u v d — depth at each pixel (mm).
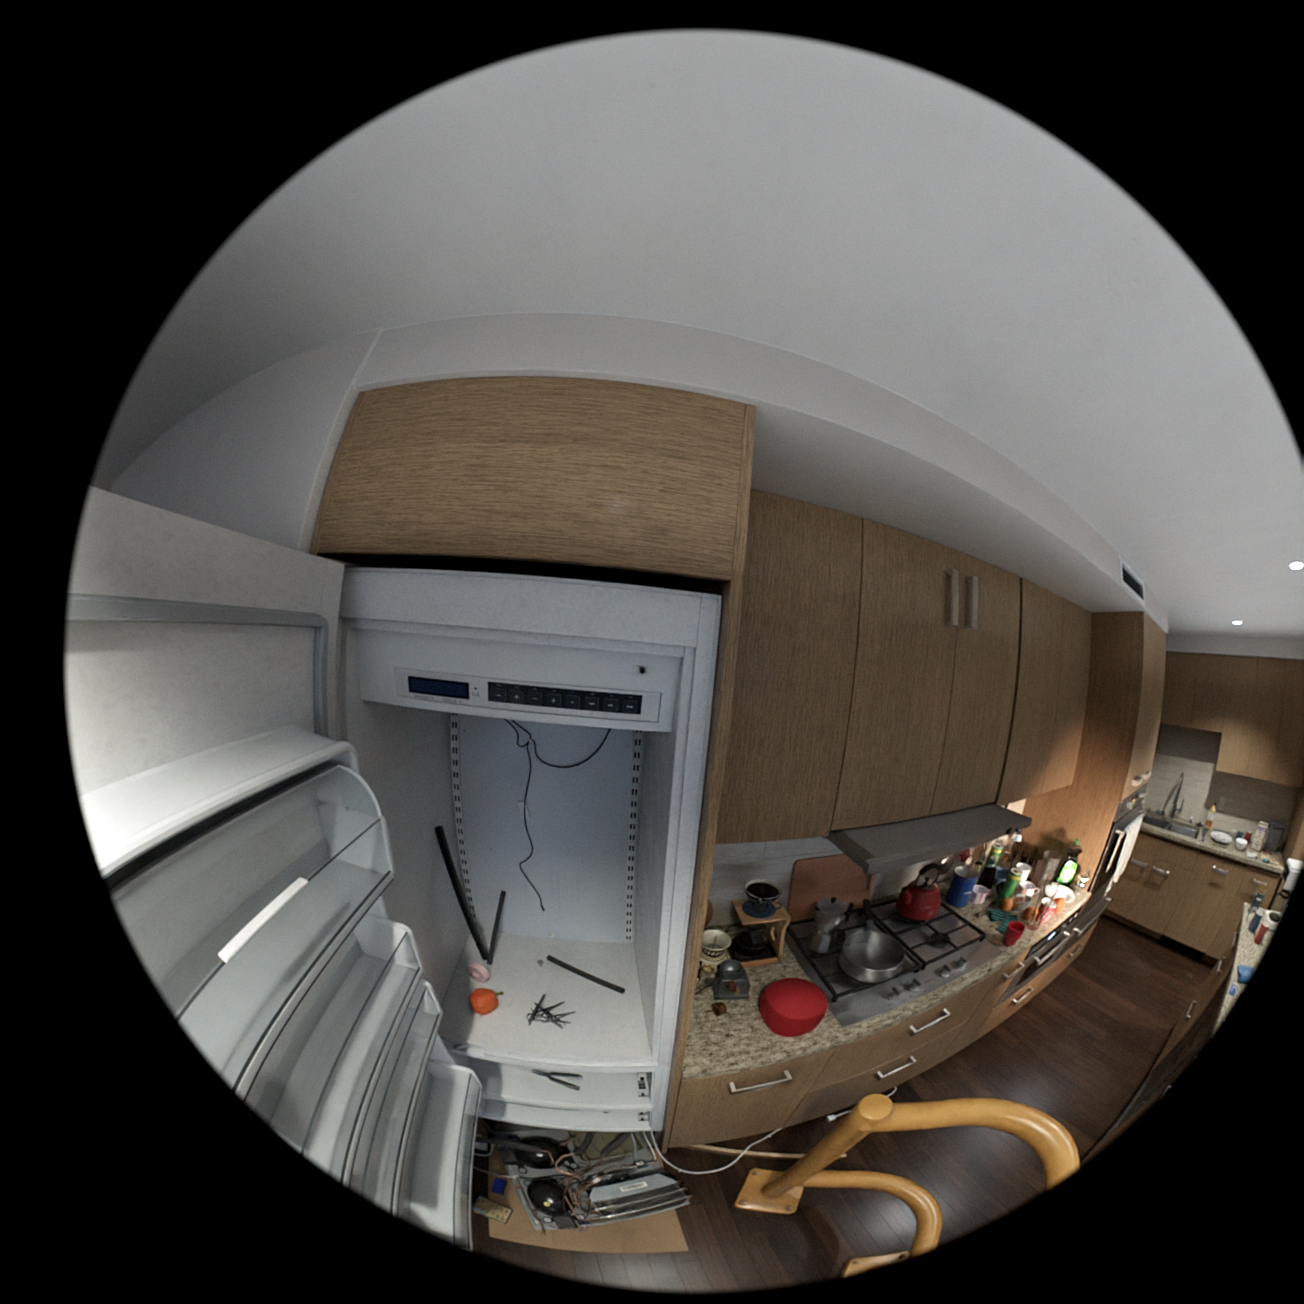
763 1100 663
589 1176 425
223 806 125
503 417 473
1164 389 187
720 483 550
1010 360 383
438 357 416
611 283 398
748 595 921
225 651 189
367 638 509
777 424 607
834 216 235
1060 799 1419
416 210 147
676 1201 307
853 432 586
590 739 1067
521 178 161
